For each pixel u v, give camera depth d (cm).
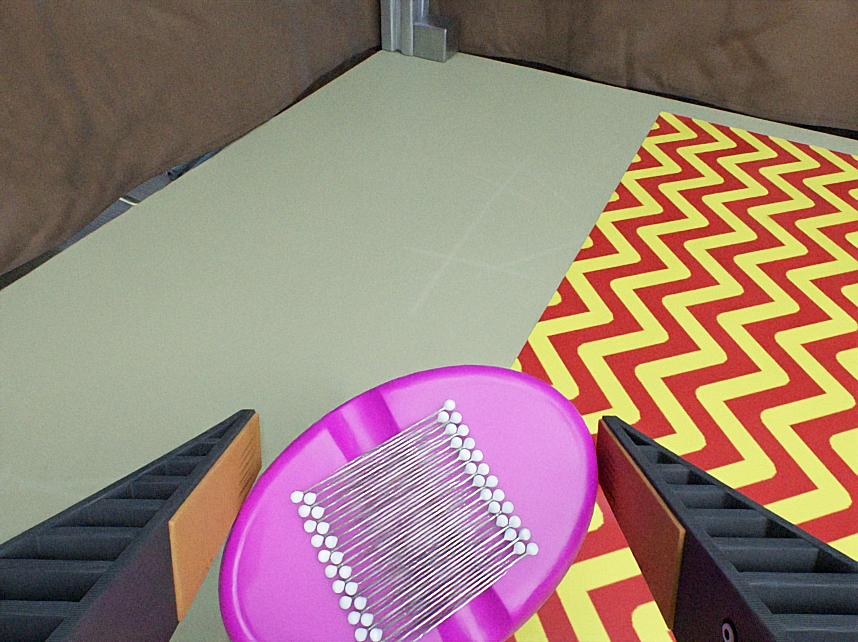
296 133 56.4
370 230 45.9
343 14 65.4
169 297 40.2
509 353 37.3
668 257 44.1
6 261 41.3
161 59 46.7
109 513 12.0
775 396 35.1
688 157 54.4
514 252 44.4
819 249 45.2
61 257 43.0
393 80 65.1
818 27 54.2
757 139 57.1
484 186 50.6
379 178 51.2
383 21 68.7
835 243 45.7
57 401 34.0
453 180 51.2
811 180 52.1
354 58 124.8
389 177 51.3
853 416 34.2
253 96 55.5
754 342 38.2
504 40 68.8
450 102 61.6
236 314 39.2
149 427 32.9
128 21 43.6
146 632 10.8
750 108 60.6
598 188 50.7
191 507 12.5
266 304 39.9
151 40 45.5
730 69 59.7
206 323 38.6
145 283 41.2
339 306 39.9
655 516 12.8
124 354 36.6
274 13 54.5
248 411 17.2
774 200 49.7
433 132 57.1
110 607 9.5
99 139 45.0
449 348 37.5
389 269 42.7
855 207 49.2
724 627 9.9
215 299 40.2
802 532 11.4
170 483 13.0
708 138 57.0
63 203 43.3
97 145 45.0
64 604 9.1
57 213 43.1
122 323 38.4
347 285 41.4
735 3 56.5
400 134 56.7
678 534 11.7
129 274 41.8
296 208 47.8
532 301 40.7
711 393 35.2
